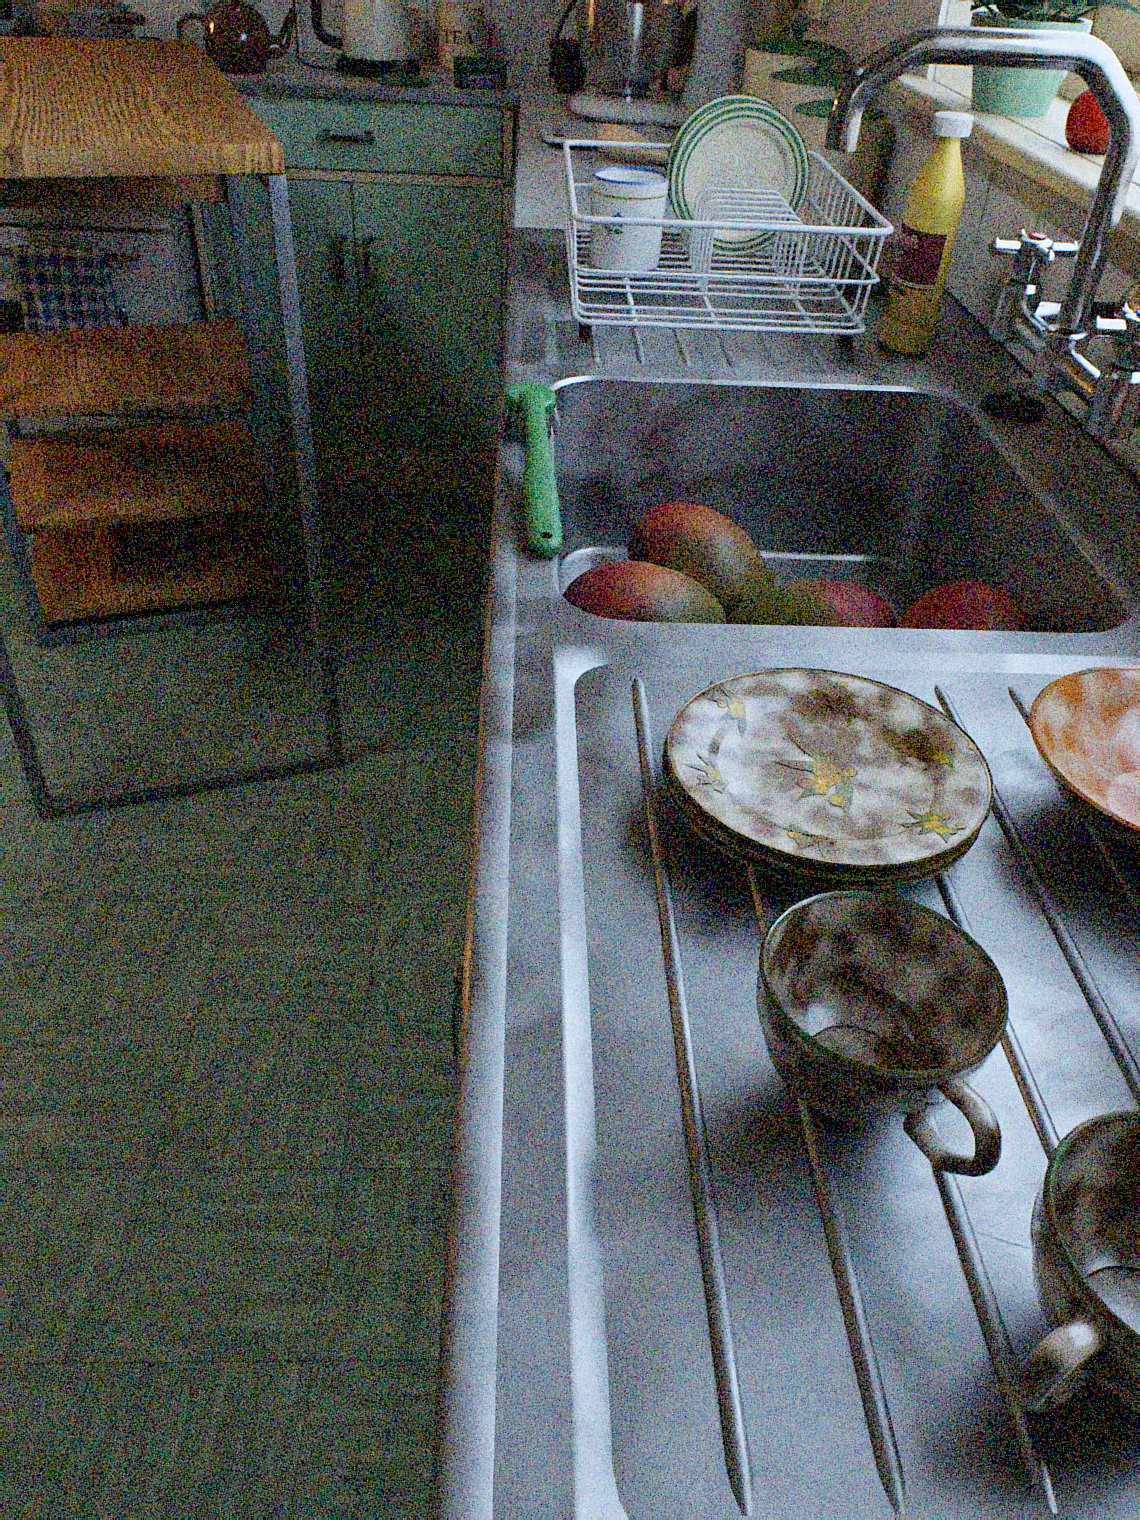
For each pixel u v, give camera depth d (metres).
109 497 2.255
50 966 1.633
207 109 1.588
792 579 1.129
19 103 1.553
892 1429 0.348
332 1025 1.573
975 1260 0.391
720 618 0.941
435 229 2.549
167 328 2.406
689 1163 0.419
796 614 0.903
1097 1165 0.378
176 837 1.859
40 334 2.337
